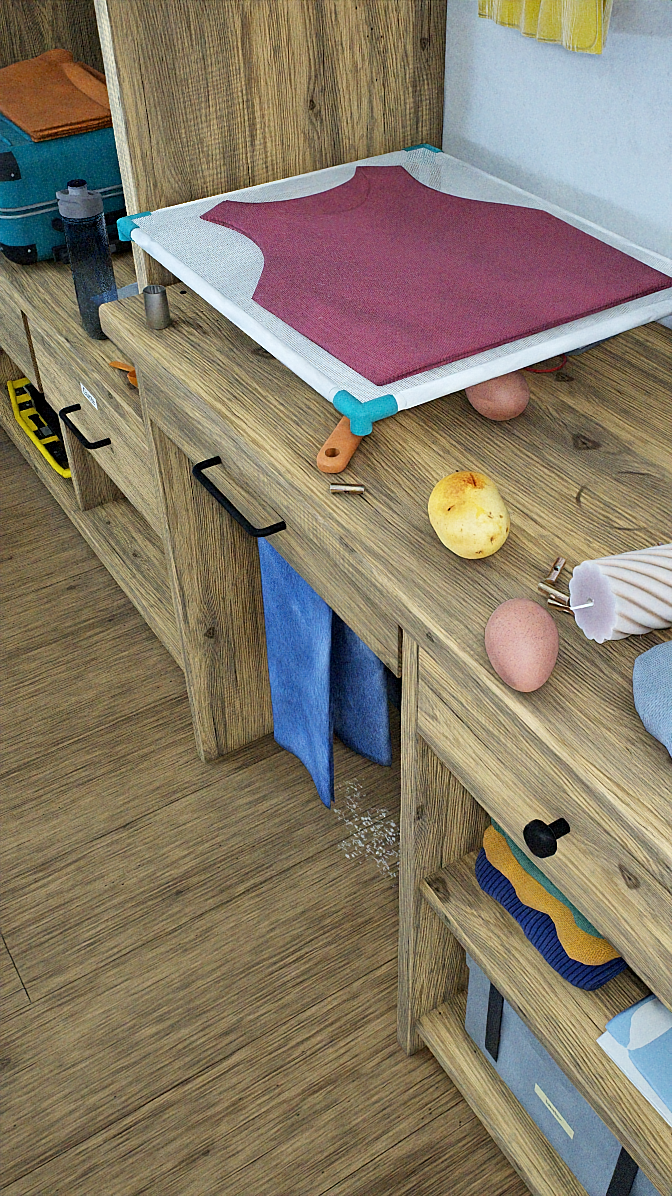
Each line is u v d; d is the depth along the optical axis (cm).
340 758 201.0
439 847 130.2
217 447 134.5
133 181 141.7
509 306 115.5
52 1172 147.5
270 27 140.3
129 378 179.1
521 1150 139.2
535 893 120.6
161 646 225.0
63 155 207.6
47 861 185.5
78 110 213.7
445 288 119.2
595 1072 113.9
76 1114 153.2
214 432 125.3
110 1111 153.4
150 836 188.8
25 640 227.5
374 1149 148.5
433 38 153.3
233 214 136.3
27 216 209.5
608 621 88.9
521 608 88.5
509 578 101.0
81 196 177.6
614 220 139.7
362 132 155.3
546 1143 139.8
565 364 130.7
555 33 119.4
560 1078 128.7
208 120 142.5
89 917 177.0
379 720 149.2
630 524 106.7
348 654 145.0
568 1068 114.8
